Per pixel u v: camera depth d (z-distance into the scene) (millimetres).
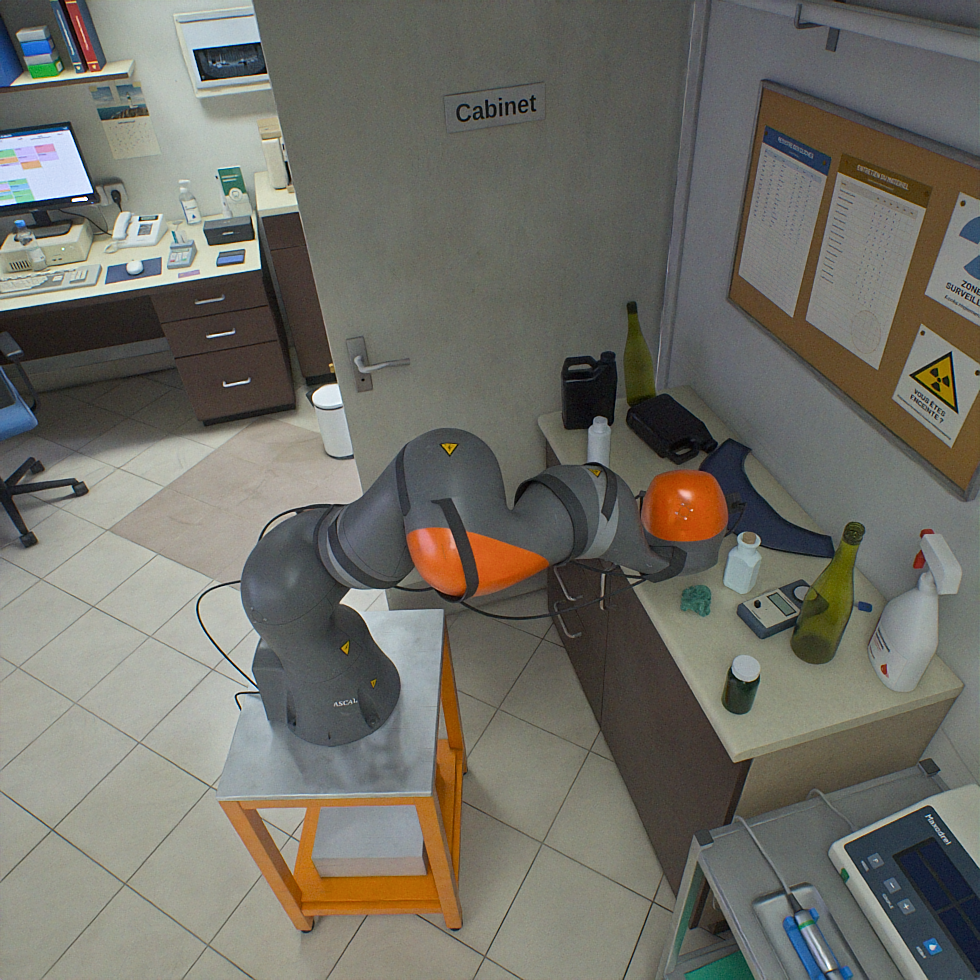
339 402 3066
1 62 2737
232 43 3073
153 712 2297
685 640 1332
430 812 1385
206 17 2996
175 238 3112
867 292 1235
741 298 1609
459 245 1723
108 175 3308
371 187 1585
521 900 1818
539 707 2228
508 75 1529
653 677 1525
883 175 1146
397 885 1718
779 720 1200
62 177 3087
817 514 1531
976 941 925
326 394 3112
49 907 1872
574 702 2234
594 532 1006
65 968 1764
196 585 2702
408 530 941
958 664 1236
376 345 1817
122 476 3232
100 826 2027
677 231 1815
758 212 1480
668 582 1439
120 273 3039
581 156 1679
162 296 3006
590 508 997
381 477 1016
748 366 1663
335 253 1649
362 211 1610
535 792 2026
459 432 961
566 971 1697
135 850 1970
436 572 917
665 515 1099
